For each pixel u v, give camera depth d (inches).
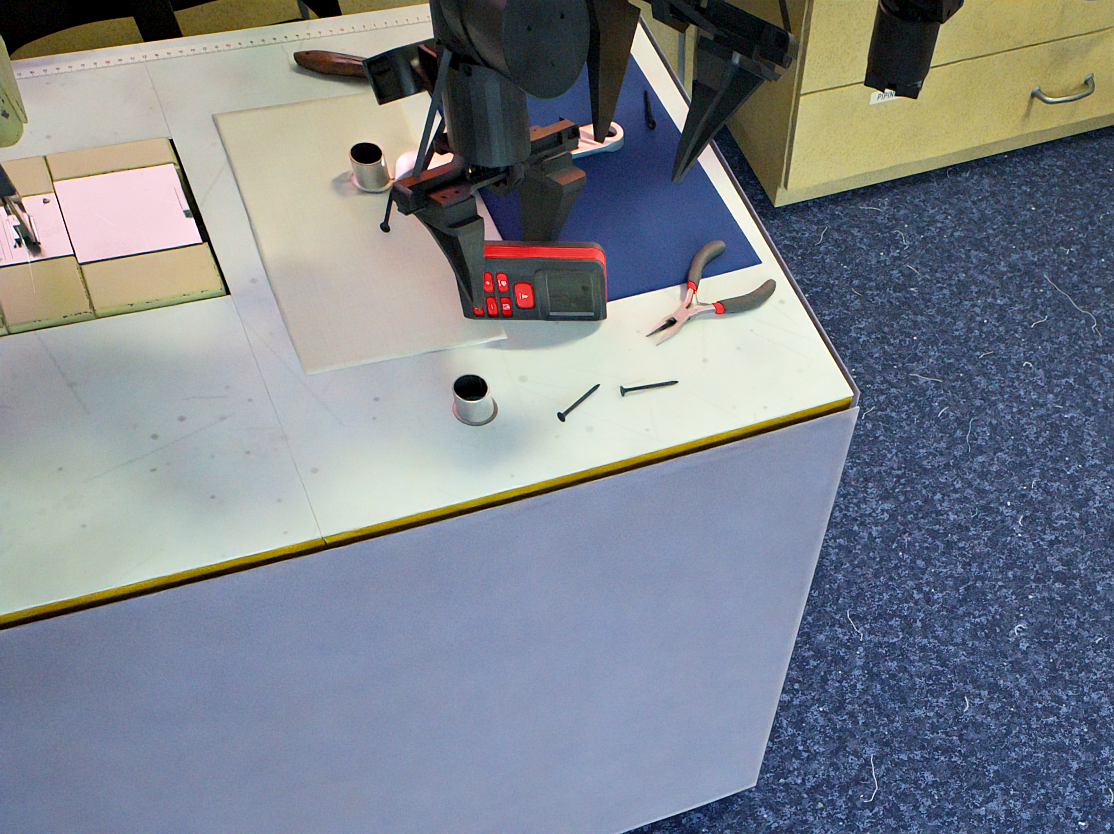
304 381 29.79
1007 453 72.65
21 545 26.80
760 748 54.39
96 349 29.48
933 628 66.22
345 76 34.89
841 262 78.56
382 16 36.24
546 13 23.07
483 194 33.36
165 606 27.38
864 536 68.66
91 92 33.40
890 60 36.27
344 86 34.70
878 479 70.69
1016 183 83.76
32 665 27.46
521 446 29.67
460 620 33.03
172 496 27.82
